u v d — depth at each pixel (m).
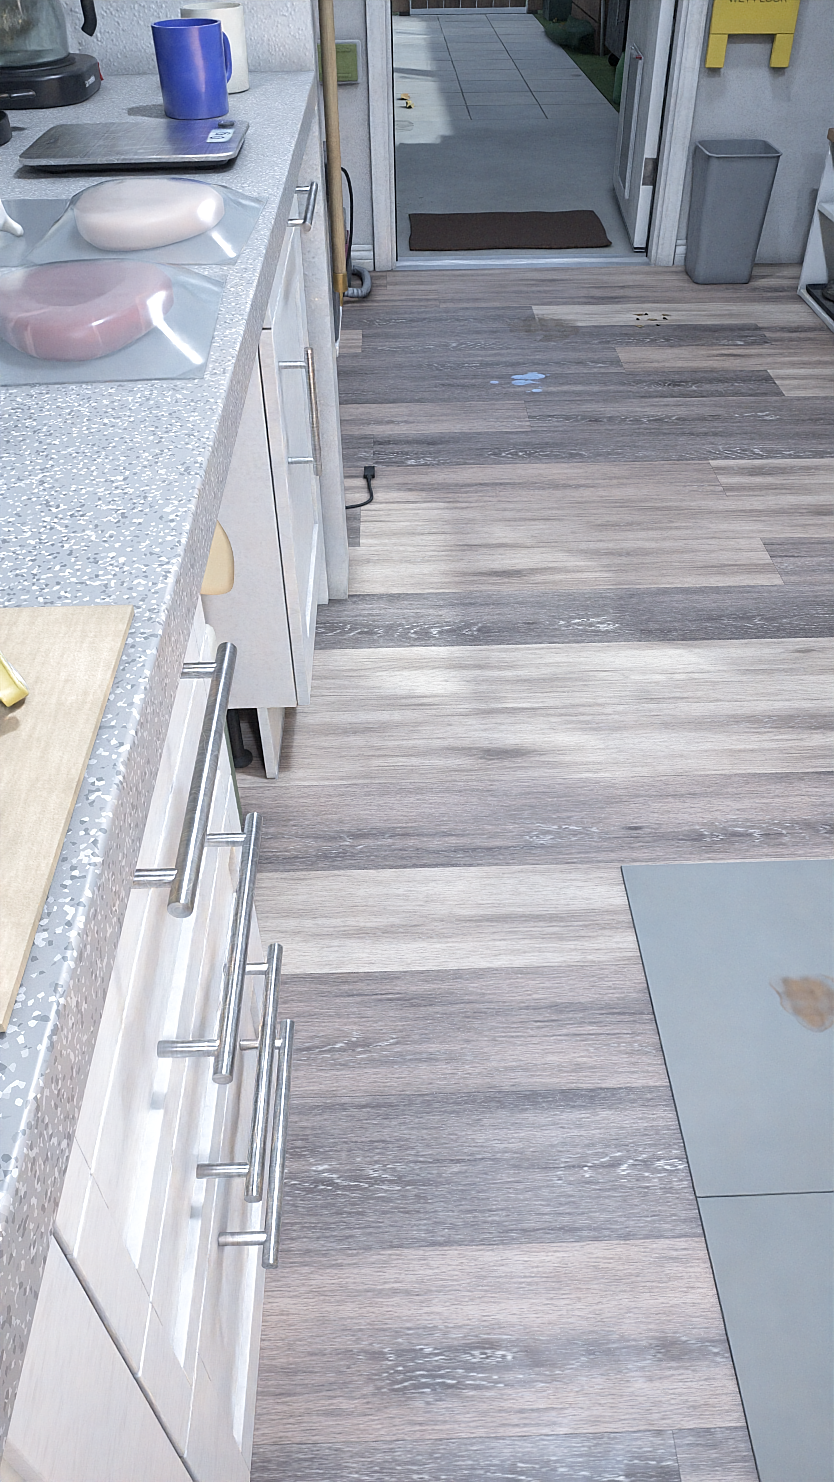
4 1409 0.252
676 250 3.628
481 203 4.287
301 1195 1.182
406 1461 0.985
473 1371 1.044
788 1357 1.044
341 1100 1.270
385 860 1.565
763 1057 1.302
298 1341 1.066
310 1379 1.039
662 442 2.607
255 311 0.776
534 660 1.933
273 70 1.493
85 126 1.137
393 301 3.402
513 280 3.549
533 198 4.339
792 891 1.504
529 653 1.950
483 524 2.309
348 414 2.748
